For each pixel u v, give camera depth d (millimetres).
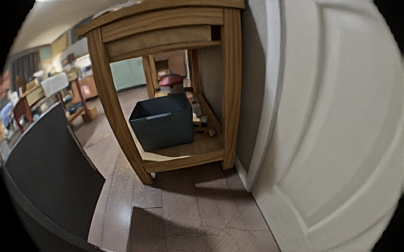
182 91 1564
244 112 589
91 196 367
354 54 91
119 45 357
